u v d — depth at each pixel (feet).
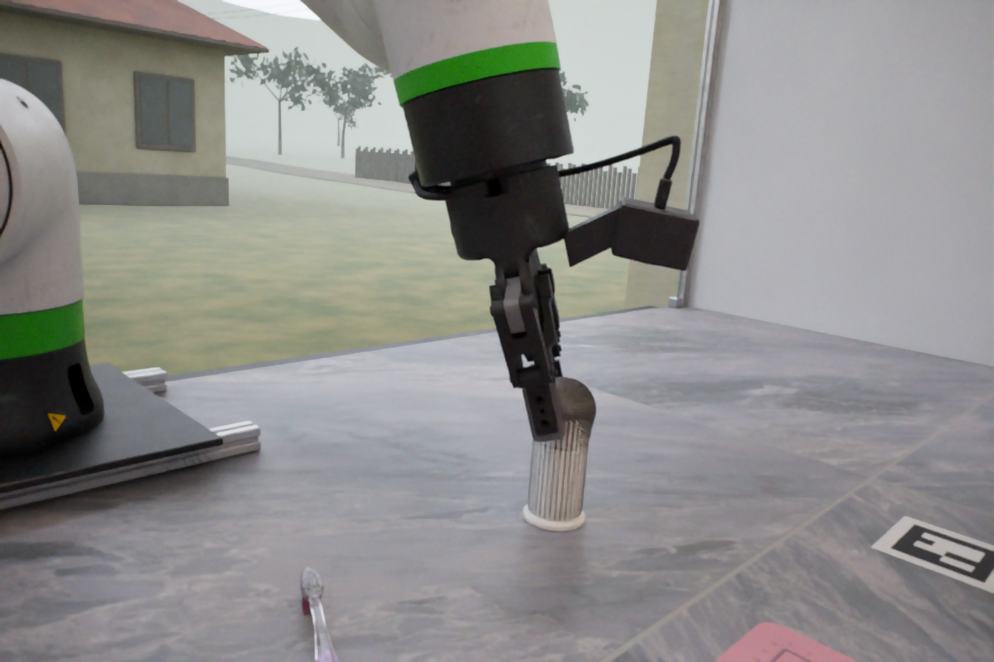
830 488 2.003
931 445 2.404
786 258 4.246
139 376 2.353
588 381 2.875
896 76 3.748
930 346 3.770
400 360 2.993
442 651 1.227
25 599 1.290
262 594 1.351
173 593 1.336
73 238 1.767
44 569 1.383
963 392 3.088
